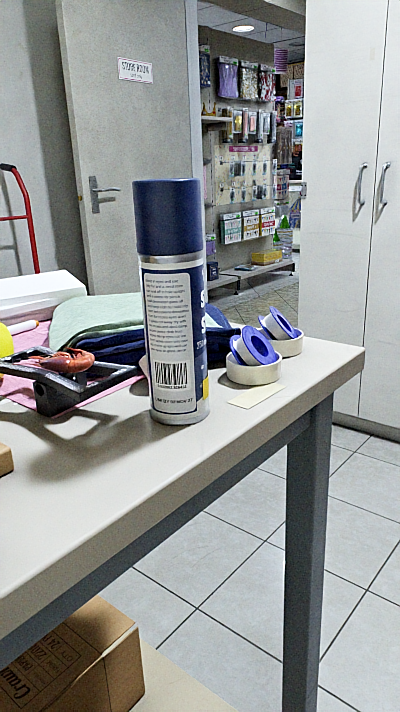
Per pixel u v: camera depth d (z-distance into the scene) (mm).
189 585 1452
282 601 1386
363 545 1576
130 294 721
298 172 6448
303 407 498
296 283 5039
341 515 1713
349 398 2176
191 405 428
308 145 1967
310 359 566
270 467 2001
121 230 2573
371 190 1866
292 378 518
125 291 2671
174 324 401
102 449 401
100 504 335
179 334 404
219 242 4762
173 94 2709
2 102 2363
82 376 475
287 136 5187
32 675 786
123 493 345
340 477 1919
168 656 1244
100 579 363
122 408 468
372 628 1295
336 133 1886
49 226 2674
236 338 528
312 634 701
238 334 552
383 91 1745
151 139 2634
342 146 1886
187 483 374
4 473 370
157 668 975
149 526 349
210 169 4470
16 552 295
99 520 319
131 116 2496
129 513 331
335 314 2103
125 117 2466
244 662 1221
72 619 882
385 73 1725
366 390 2114
